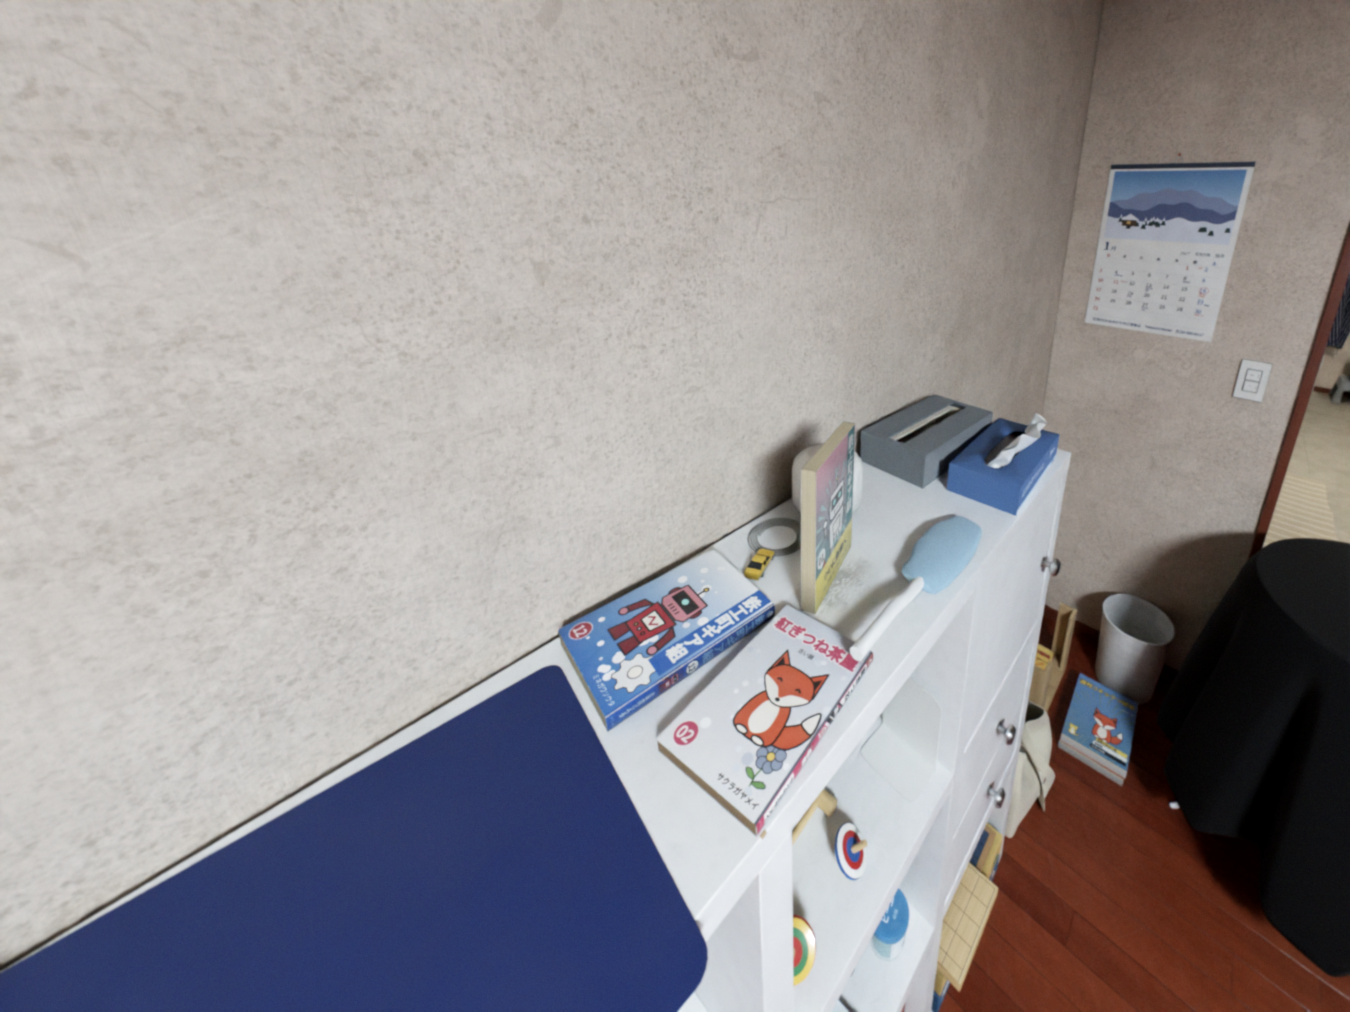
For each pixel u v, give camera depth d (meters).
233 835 0.354
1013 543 0.762
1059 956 1.116
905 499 0.783
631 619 0.524
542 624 0.519
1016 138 1.203
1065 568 1.957
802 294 0.727
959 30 0.912
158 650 0.322
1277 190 1.342
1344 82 1.225
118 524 0.300
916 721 0.758
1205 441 1.569
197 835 0.353
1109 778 1.469
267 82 0.310
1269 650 1.116
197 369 0.311
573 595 0.540
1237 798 1.155
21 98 0.251
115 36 0.268
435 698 0.454
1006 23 1.047
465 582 0.454
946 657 0.711
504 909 0.321
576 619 0.549
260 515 0.345
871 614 0.562
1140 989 1.072
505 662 0.497
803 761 0.404
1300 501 2.926
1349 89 1.222
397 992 0.286
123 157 0.277
